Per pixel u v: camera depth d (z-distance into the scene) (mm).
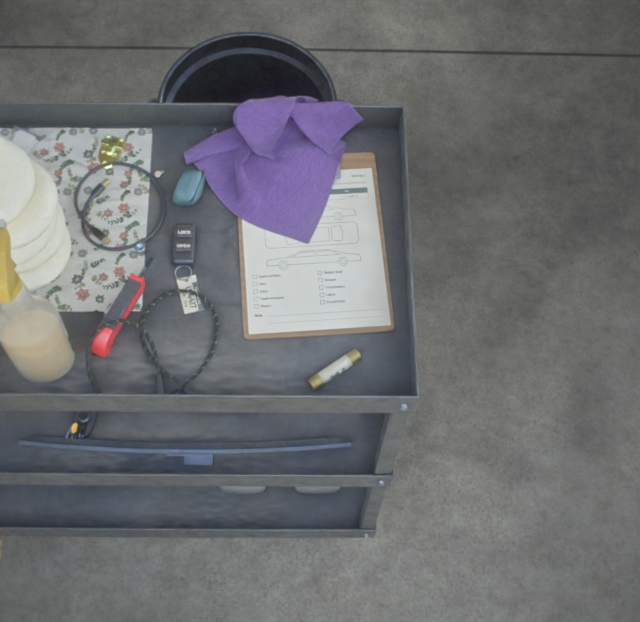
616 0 3130
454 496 2470
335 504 2292
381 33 3049
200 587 2364
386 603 2360
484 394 2581
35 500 2276
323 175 1740
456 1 3109
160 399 1527
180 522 2265
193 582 2368
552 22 3086
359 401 1538
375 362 1612
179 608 2342
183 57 2456
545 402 2576
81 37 3014
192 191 1689
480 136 2905
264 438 1953
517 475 2495
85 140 1768
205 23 3047
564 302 2694
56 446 1915
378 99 2948
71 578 2363
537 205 2816
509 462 2509
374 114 1761
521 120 2932
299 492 2291
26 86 2936
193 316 1636
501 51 3034
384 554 2407
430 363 2612
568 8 3111
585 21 3092
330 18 3067
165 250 1684
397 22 3068
